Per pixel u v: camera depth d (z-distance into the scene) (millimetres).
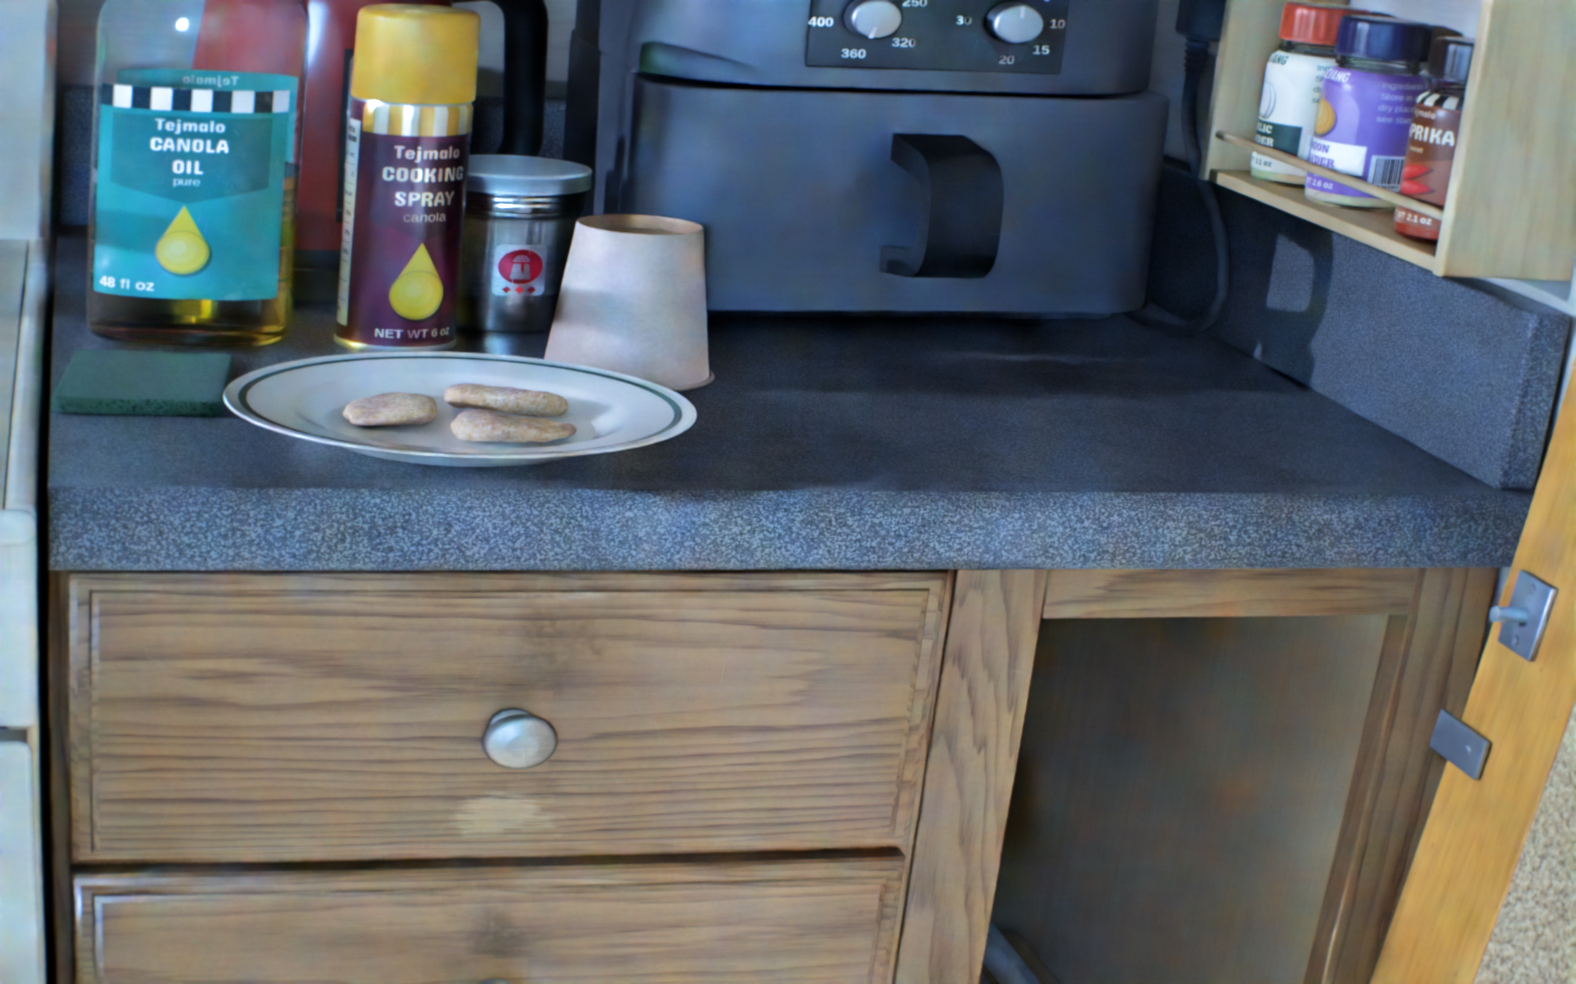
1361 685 1306
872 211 1321
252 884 1103
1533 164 1126
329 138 1364
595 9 1414
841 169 1309
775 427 1189
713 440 1158
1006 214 1339
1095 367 1366
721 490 1075
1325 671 1344
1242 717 1438
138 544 1012
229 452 1079
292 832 1093
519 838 1119
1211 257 1469
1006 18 1282
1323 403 1325
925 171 1260
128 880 1090
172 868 1101
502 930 1135
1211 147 1368
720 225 1305
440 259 1270
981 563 1104
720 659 1109
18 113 1473
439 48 1226
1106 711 1623
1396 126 1246
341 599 1058
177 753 1067
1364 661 1304
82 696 1051
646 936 1154
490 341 1320
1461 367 1204
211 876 1099
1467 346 1199
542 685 1094
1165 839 1534
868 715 1136
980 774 1184
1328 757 1339
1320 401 1329
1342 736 1324
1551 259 1146
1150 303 1554
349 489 1036
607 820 1126
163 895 1092
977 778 1184
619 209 1359
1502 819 1095
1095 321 1487
